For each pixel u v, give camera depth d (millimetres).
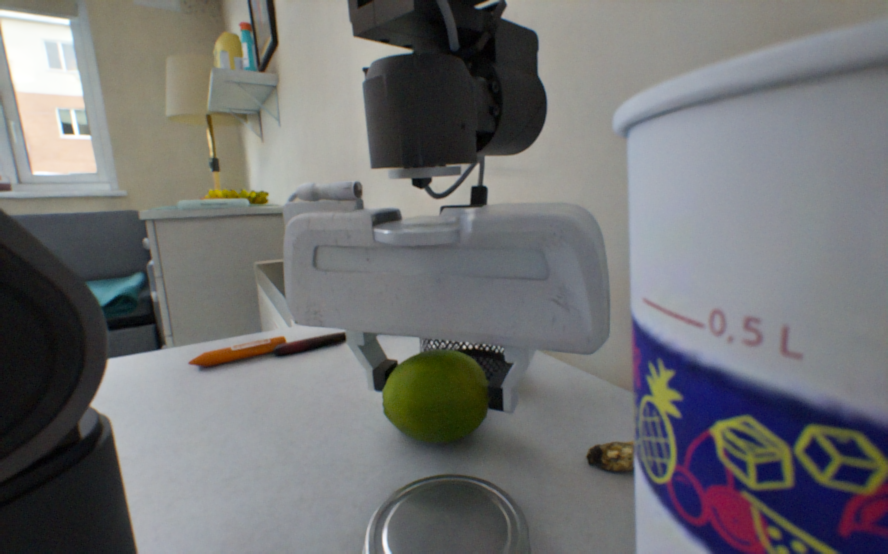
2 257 88
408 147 204
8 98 2422
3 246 89
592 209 353
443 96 201
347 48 816
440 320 234
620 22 310
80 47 2545
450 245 221
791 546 51
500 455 249
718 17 254
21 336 91
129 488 228
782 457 50
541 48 381
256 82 1433
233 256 1340
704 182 53
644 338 72
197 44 2719
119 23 2508
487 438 266
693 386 60
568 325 208
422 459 247
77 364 99
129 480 234
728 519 58
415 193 638
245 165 2725
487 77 236
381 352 286
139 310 2017
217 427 286
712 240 53
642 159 66
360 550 185
